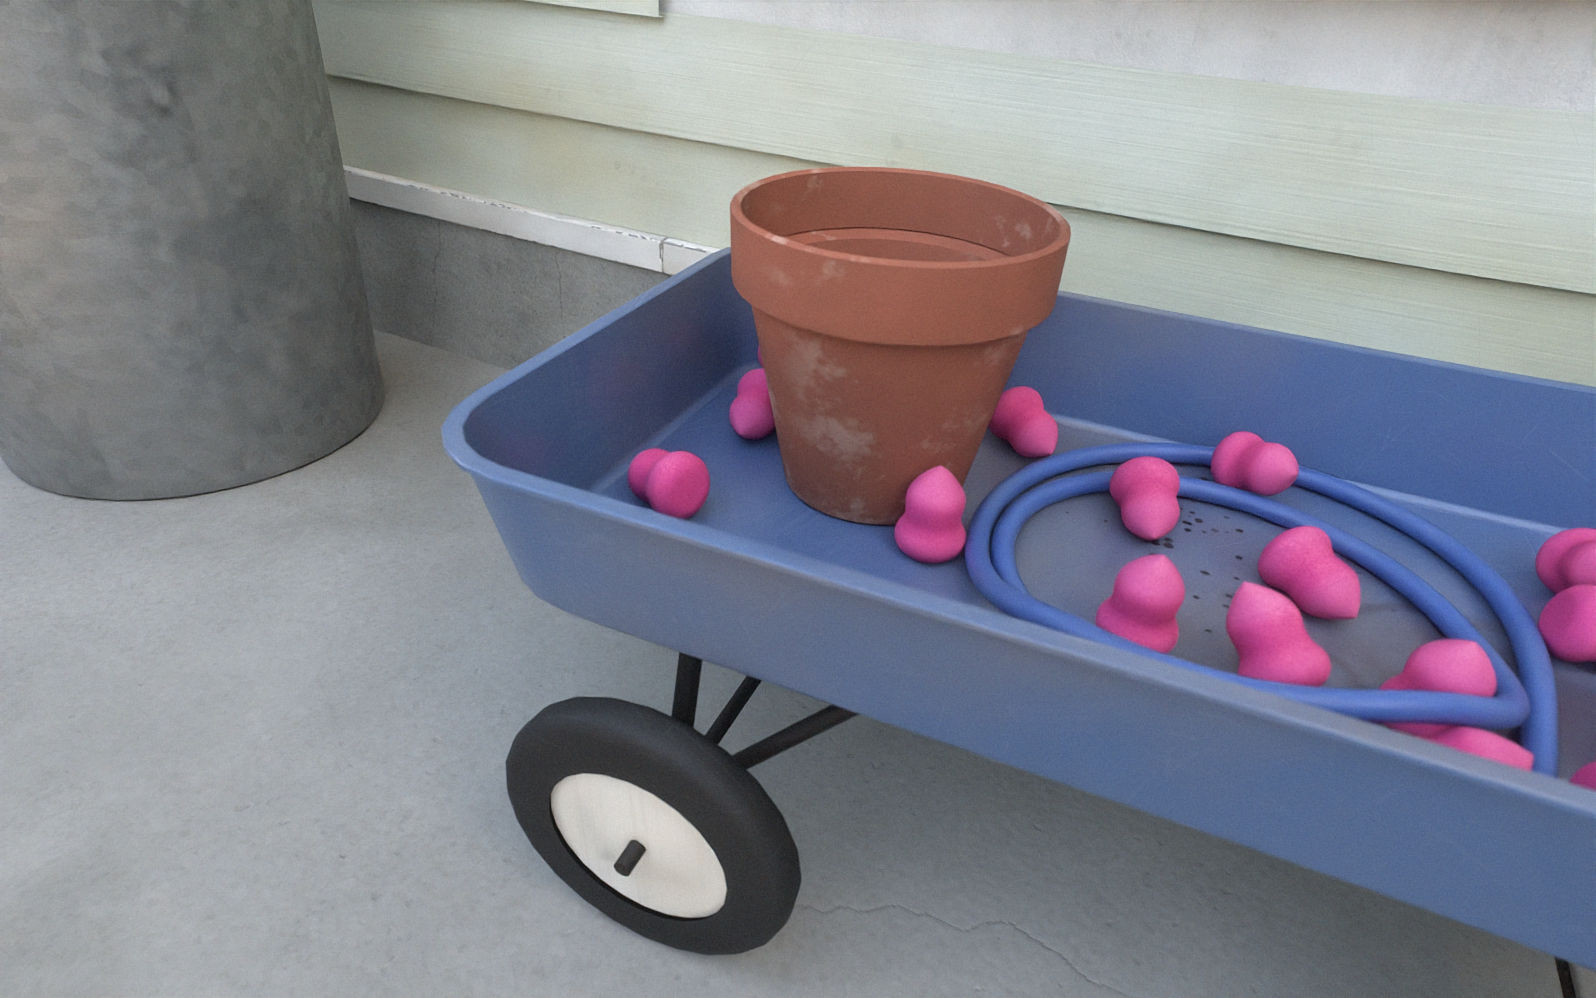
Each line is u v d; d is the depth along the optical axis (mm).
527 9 1022
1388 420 639
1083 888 655
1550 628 511
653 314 647
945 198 616
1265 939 630
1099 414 714
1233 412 676
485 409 507
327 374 1048
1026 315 498
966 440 562
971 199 608
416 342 1362
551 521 454
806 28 892
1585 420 597
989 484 641
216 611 851
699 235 1052
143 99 803
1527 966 627
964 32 832
